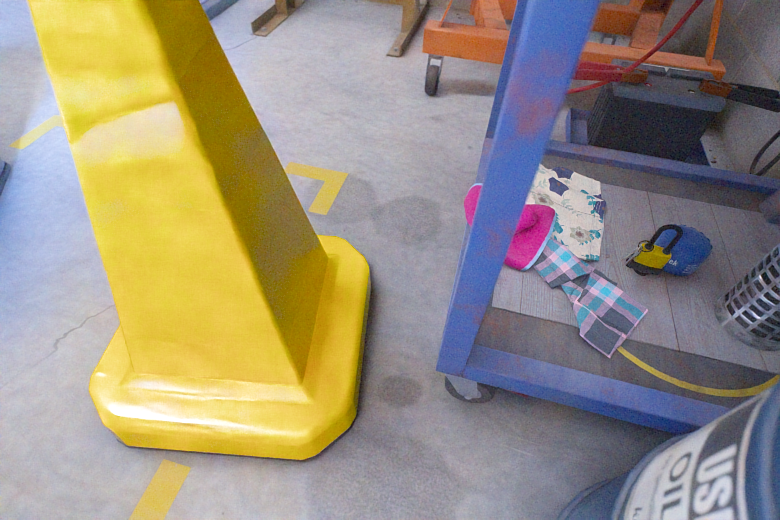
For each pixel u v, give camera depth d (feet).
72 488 1.969
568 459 2.123
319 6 5.945
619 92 2.781
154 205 1.384
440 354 1.886
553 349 2.029
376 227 3.143
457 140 3.913
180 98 1.163
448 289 2.791
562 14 0.819
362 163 3.641
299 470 2.050
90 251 2.904
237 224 1.438
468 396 2.165
